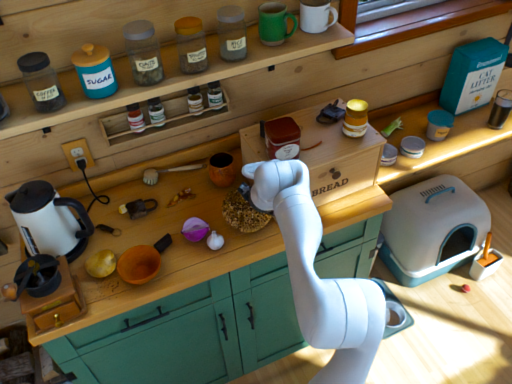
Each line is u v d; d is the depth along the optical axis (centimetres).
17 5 109.2
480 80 175.2
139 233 138.7
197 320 146.3
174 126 142.1
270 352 184.4
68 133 136.6
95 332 128.7
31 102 113.7
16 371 162.8
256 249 132.1
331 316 57.3
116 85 114.2
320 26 129.8
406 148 166.9
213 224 139.7
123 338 135.2
